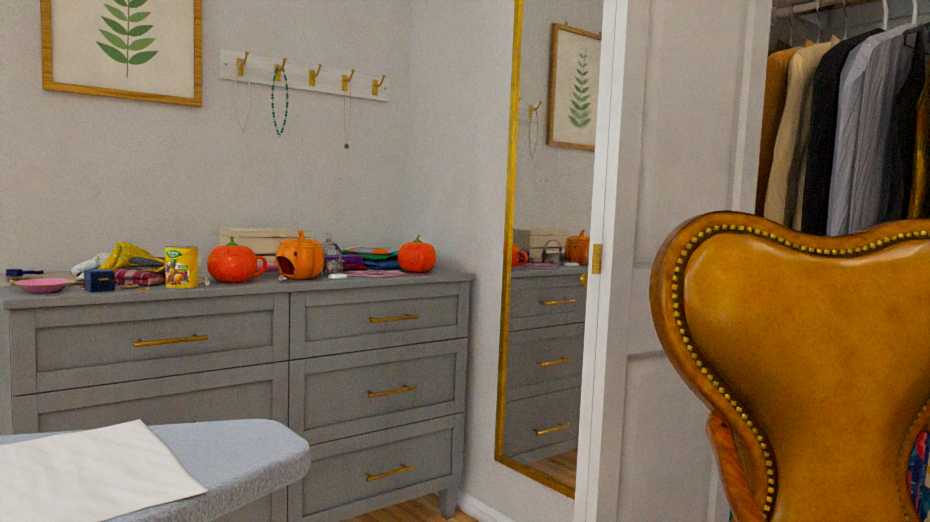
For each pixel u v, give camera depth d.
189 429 0.657
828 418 0.965
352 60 2.405
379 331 2.038
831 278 0.988
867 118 1.514
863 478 0.972
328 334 1.930
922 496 1.557
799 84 1.627
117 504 0.496
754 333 0.953
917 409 1.002
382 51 2.478
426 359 2.162
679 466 1.513
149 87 1.986
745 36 1.487
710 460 1.584
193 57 2.054
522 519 2.151
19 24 1.784
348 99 2.411
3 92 1.778
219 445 0.619
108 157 1.949
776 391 0.959
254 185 2.228
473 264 2.299
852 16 2.041
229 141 2.162
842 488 0.967
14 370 1.451
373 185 2.513
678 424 1.495
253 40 2.176
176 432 0.648
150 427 0.658
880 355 0.983
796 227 1.708
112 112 1.943
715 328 0.957
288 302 1.834
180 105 2.058
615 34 1.303
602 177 1.339
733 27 1.452
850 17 2.046
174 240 2.088
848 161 1.499
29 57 1.805
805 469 0.967
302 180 2.333
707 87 1.427
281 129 2.224
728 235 0.985
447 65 2.374
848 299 0.985
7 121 1.790
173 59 2.019
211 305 1.703
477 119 2.256
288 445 0.626
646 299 1.392
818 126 1.536
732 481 0.815
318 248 1.910
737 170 1.518
